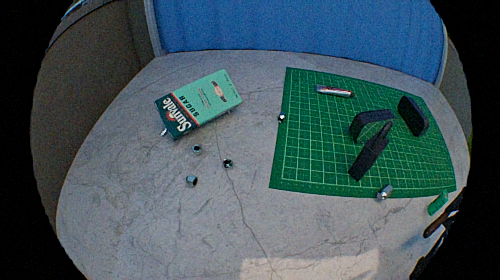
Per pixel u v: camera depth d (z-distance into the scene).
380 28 0.577
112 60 0.725
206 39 0.735
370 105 0.473
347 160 0.346
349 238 0.241
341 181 0.314
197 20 0.664
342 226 0.257
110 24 0.622
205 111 0.388
